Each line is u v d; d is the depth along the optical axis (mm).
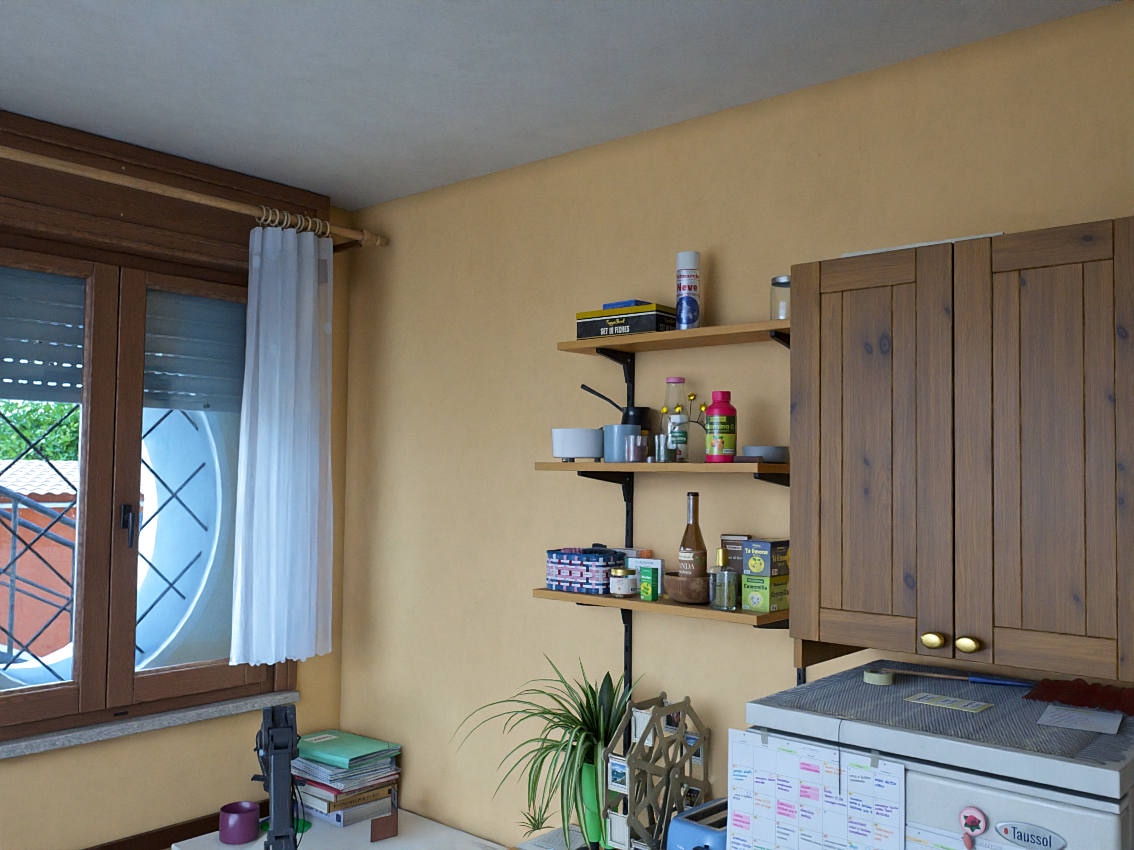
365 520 3283
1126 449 1491
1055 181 1907
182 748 2905
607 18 1939
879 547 1742
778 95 2317
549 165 2794
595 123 2522
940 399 1680
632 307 2382
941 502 1671
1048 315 1574
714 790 2356
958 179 2031
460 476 2986
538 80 2250
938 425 1680
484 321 2944
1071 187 1888
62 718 2650
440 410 3058
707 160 2441
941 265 1688
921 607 1687
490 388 2916
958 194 2030
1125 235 1504
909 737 1435
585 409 2670
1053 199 1908
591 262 2677
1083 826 1282
